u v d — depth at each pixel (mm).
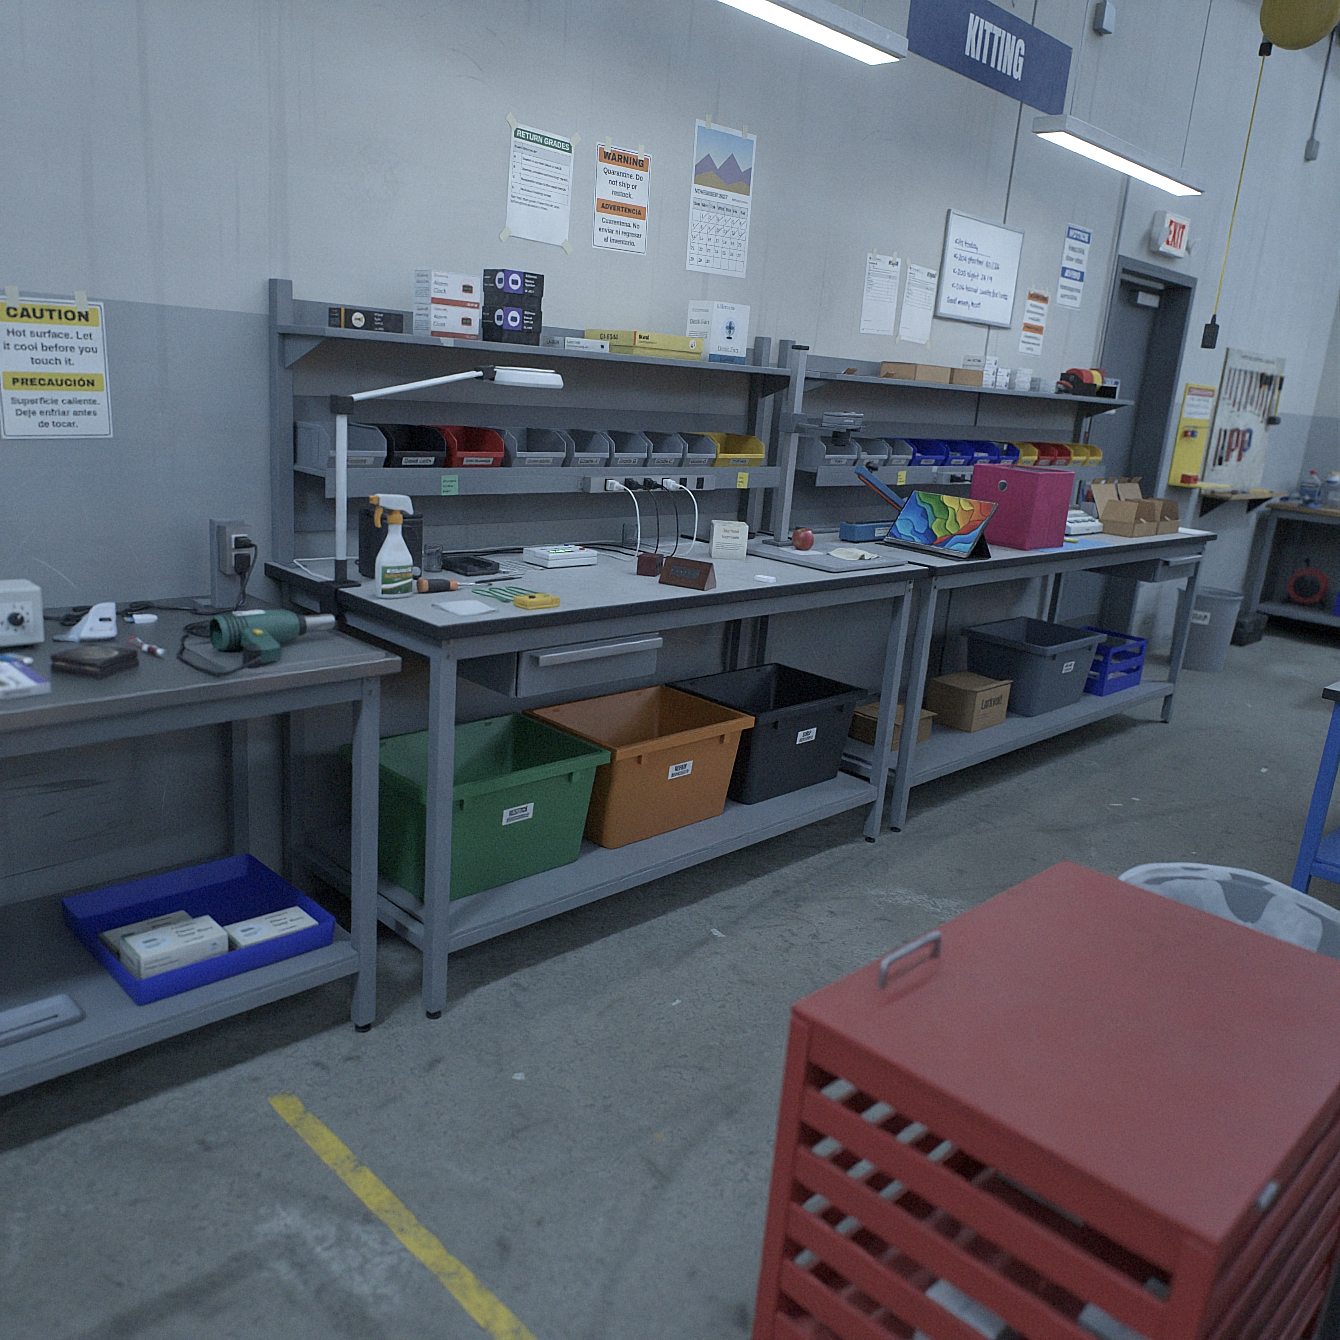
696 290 3558
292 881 2942
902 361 4424
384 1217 1947
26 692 1847
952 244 4453
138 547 2537
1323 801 3291
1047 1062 1431
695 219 3482
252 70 2468
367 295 2782
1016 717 4585
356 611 2532
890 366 4213
